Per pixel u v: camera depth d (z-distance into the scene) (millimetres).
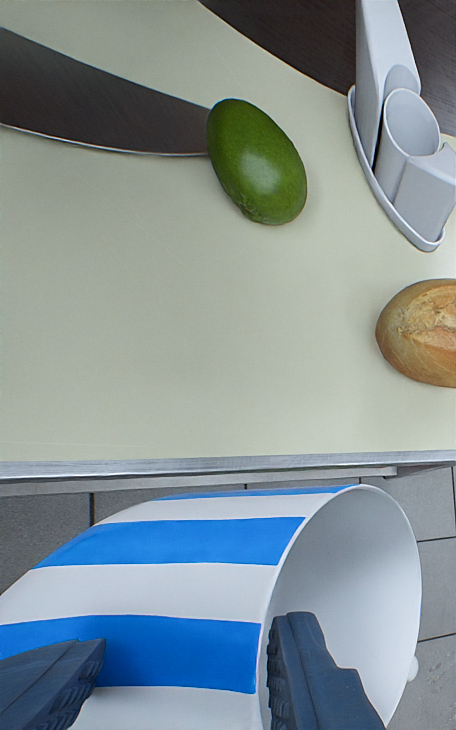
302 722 74
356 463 399
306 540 178
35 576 122
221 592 98
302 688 83
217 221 371
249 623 92
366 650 162
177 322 353
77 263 338
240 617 93
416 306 359
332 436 391
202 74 380
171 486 901
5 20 349
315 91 411
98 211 346
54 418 325
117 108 350
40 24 354
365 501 149
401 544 164
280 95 399
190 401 352
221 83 384
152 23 374
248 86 391
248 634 91
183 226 362
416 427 422
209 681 94
